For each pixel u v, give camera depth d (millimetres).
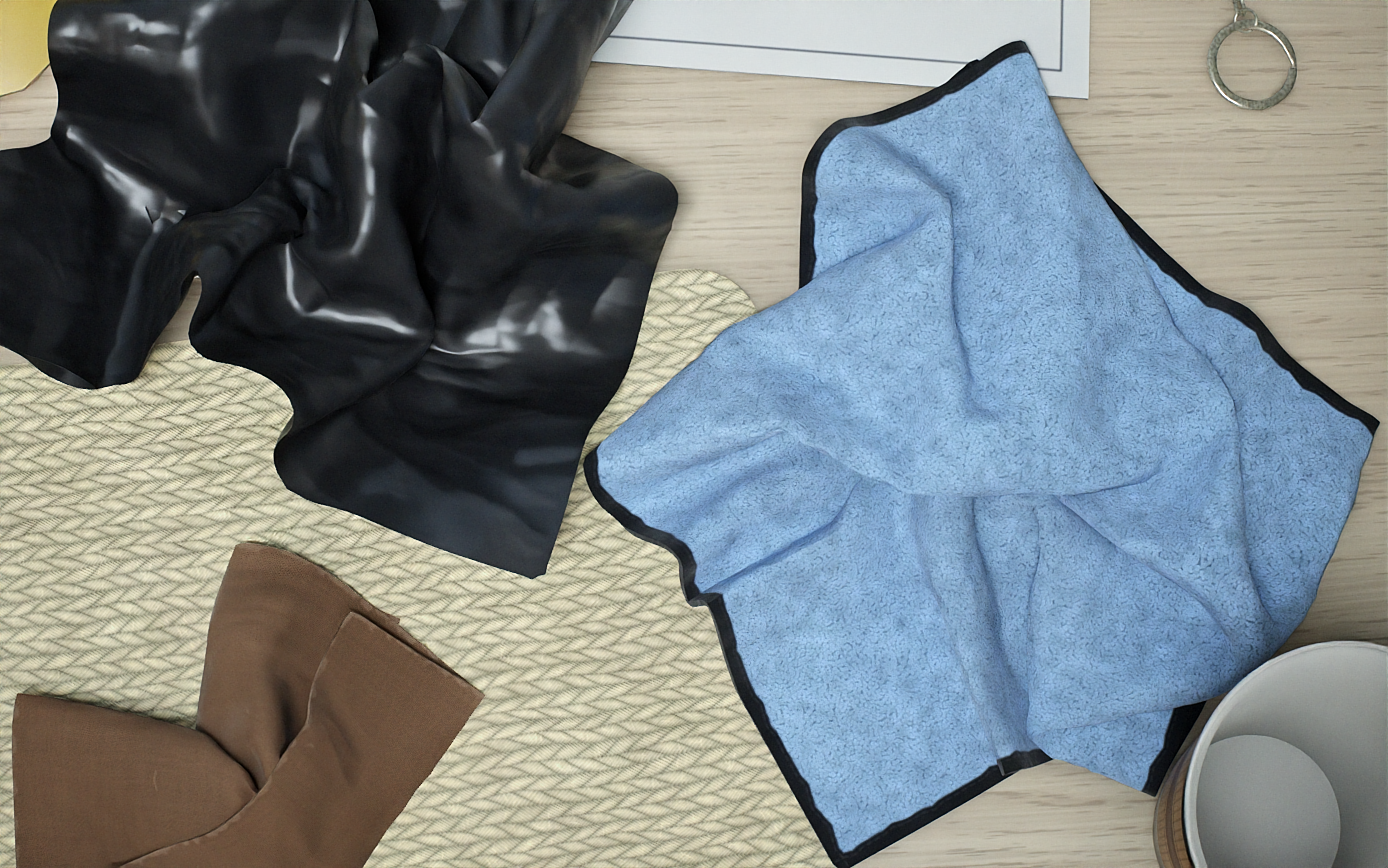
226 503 870
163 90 860
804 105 909
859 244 892
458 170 828
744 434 843
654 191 861
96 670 856
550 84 832
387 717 843
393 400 874
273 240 845
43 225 853
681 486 869
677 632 861
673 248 896
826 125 907
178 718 853
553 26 835
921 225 865
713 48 912
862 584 862
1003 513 865
